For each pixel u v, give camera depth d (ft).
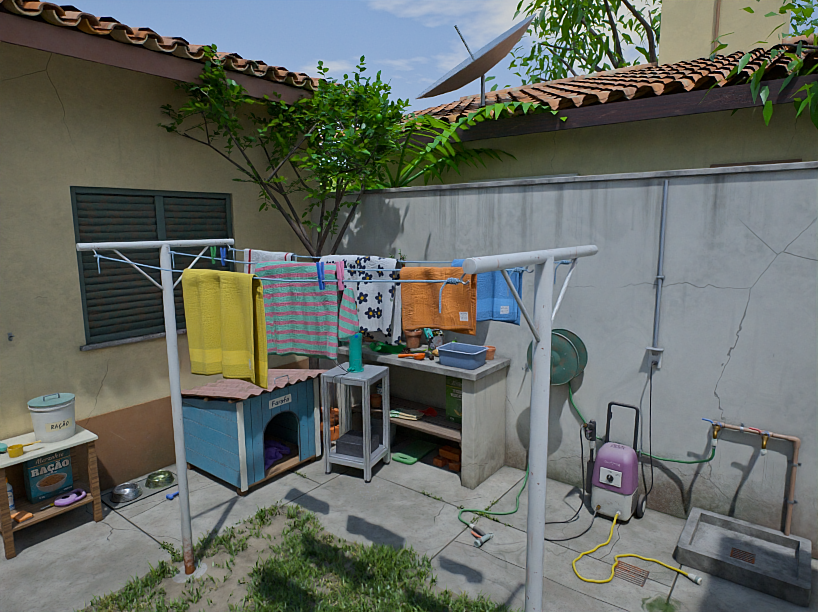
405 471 12.842
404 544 9.916
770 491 9.702
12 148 10.152
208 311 5.644
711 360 10.027
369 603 8.345
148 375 12.670
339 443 12.694
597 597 8.469
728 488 10.124
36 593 8.670
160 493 11.885
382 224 14.606
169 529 10.474
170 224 12.997
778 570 8.889
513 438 12.901
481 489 11.942
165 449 13.138
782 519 9.642
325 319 6.122
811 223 8.847
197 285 5.744
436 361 12.405
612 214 10.804
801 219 8.922
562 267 11.596
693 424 10.363
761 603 8.309
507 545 9.857
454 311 5.039
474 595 8.541
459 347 12.508
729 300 9.720
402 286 5.364
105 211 11.725
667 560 9.385
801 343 9.138
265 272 6.663
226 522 10.705
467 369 11.701
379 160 15.268
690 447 10.450
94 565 9.375
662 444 10.770
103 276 11.872
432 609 8.091
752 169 9.201
